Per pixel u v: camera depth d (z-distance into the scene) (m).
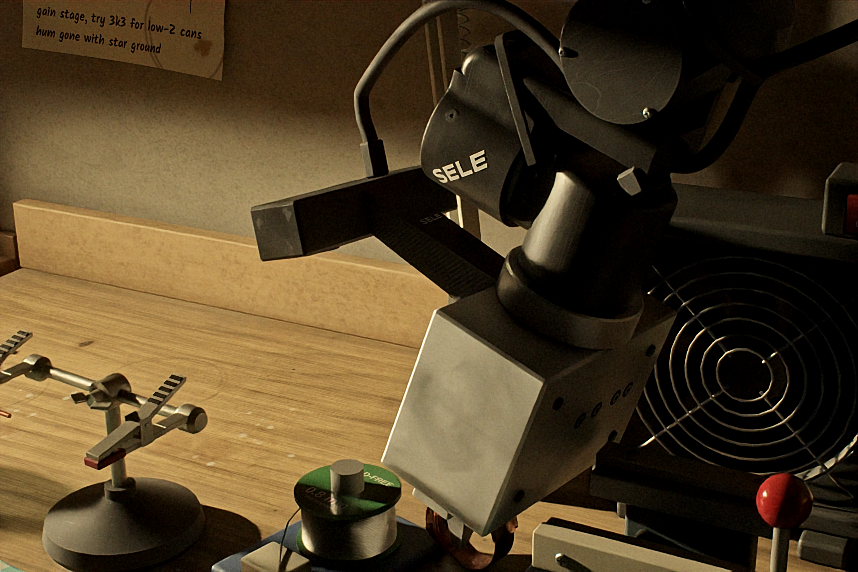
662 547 0.577
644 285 0.698
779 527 0.513
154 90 1.020
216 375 0.908
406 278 0.930
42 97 1.077
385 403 0.865
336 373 0.909
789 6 0.530
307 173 0.977
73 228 1.066
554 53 0.570
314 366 0.920
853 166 0.648
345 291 0.958
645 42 0.527
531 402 0.566
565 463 0.636
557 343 0.590
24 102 1.088
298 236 0.620
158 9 0.990
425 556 0.686
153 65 1.007
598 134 0.565
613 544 0.566
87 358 0.936
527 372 0.564
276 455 0.801
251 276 0.995
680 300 0.728
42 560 0.696
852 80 0.774
